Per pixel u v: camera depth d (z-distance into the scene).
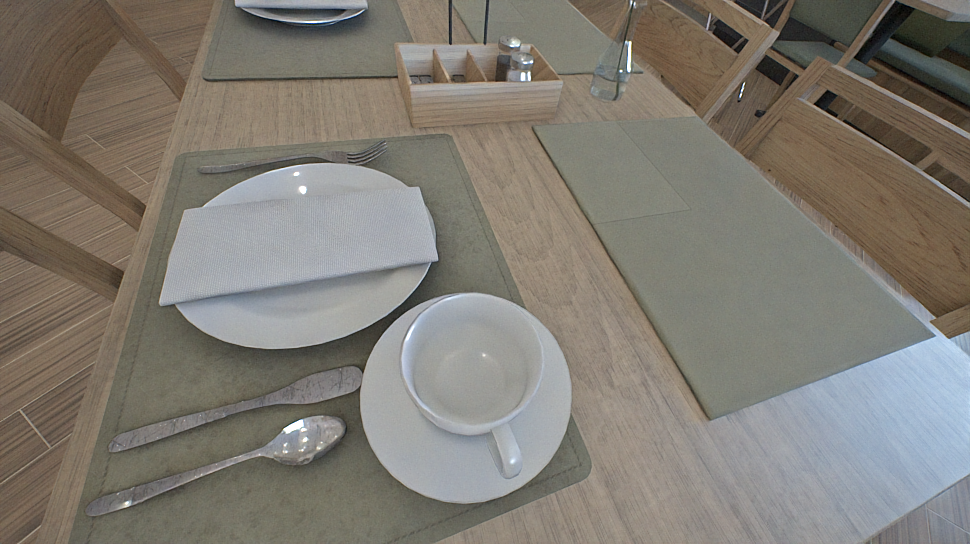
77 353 0.932
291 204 0.308
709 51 0.758
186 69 1.784
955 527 0.964
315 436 0.226
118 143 1.411
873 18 1.474
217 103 0.430
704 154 0.502
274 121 0.423
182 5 2.194
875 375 0.319
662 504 0.235
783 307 0.348
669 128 0.534
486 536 0.212
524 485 0.228
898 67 2.026
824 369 0.311
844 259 0.404
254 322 0.251
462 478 0.210
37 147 0.436
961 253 0.479
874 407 0.300
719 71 0.738
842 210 0.600
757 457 0.262
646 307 0.326
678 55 0.844
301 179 0.342
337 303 0.279
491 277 0.323
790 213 0.444
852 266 0.399
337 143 0.409
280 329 0.250
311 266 0.273
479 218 0.367
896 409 0.301
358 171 0.357
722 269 0.368
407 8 0.689
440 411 0.228
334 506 0.208
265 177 0.334
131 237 1.162
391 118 0.459
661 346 0.308
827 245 0.415
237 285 0.255
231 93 0.446
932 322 0.501
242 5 0.538
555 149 0.460
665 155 0.486
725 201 0.441
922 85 1.969
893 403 0.305
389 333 0.258
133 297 0.271
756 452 0.264
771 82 2.733
